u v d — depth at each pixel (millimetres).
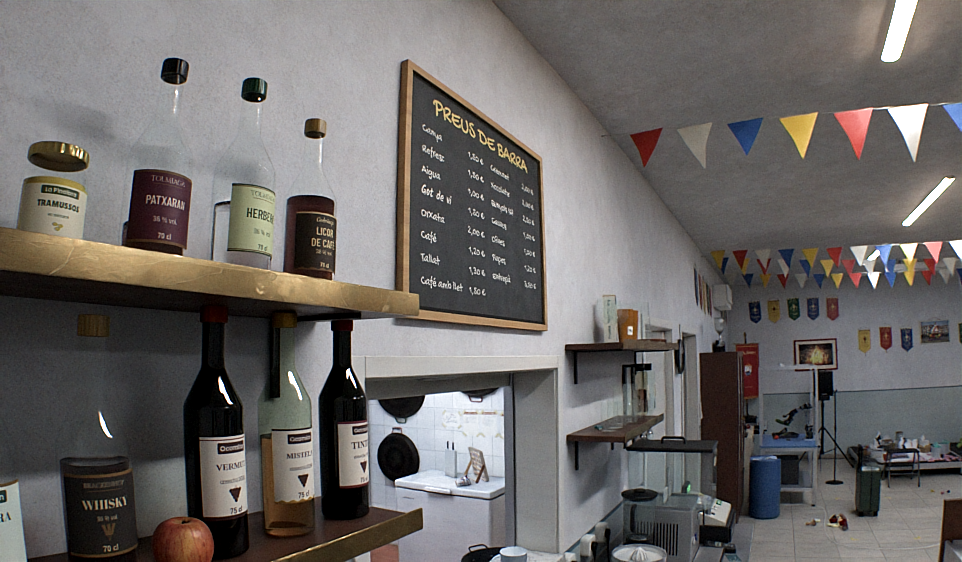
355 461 776
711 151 2938
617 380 2550
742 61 1947
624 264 2794
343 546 645
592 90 2266
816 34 1695
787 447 5661
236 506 586
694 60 1971
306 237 752
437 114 1290
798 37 1732
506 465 1922
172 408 677
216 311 612
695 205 4066
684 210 4217
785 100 2247
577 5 1655
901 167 2967
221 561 559
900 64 1799
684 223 4643
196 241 729
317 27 955
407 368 1136
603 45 1900
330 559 622
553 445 1842
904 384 7337
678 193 3765
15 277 372
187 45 709
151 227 539
